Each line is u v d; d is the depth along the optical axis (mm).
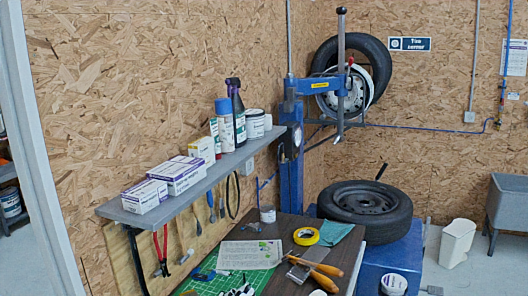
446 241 2485
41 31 712
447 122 2834
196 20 1265
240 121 1342
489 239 2647
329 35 3051
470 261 2564
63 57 776
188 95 1269
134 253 1001
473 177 2862
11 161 3370
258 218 1767
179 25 1176
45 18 717
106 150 933
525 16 2328
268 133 1535
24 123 719
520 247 2646
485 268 2457
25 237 3197
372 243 1768
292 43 2277
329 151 3384
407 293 1733
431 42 2704
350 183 2202
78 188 853
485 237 2854
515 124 2588
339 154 3349
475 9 2478
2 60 678
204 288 1265
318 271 1336
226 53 1494
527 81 2457
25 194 812
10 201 3272
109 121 934
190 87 1275
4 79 689
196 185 1031
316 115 3009
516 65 2459
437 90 2796
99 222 926
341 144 3311
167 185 964
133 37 983
